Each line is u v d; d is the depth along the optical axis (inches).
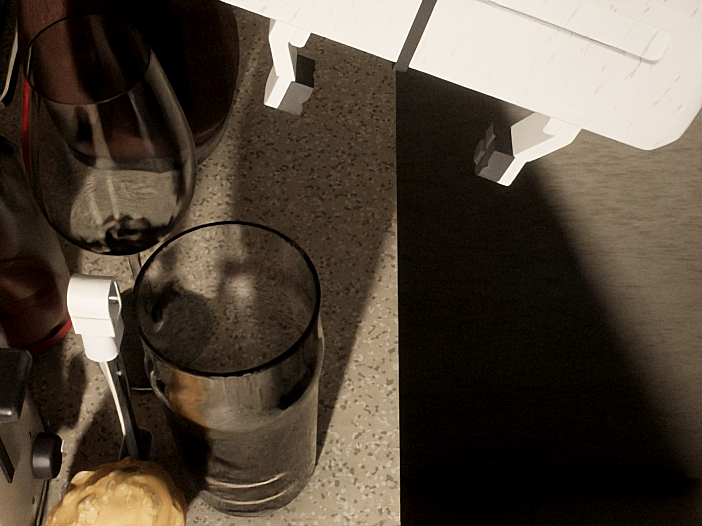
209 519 29.47
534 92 21.35
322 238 33.70
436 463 68.72
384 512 29.50
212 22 29.39
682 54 20.79
